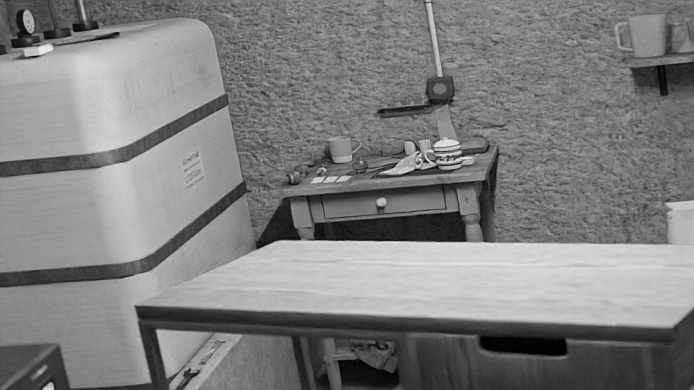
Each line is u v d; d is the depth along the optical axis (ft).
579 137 15.502
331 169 15.331
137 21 15.943
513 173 15.713
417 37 15.485
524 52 15.324
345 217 14.668
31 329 12.570
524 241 15.923
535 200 15.757
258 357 13.986
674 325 7.299
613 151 15.485
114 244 12.227
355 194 14.563
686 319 7.451
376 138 15.868
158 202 12.800
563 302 7.930
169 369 12.654
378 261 9.390
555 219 15.785
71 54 11.980
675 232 14.294
